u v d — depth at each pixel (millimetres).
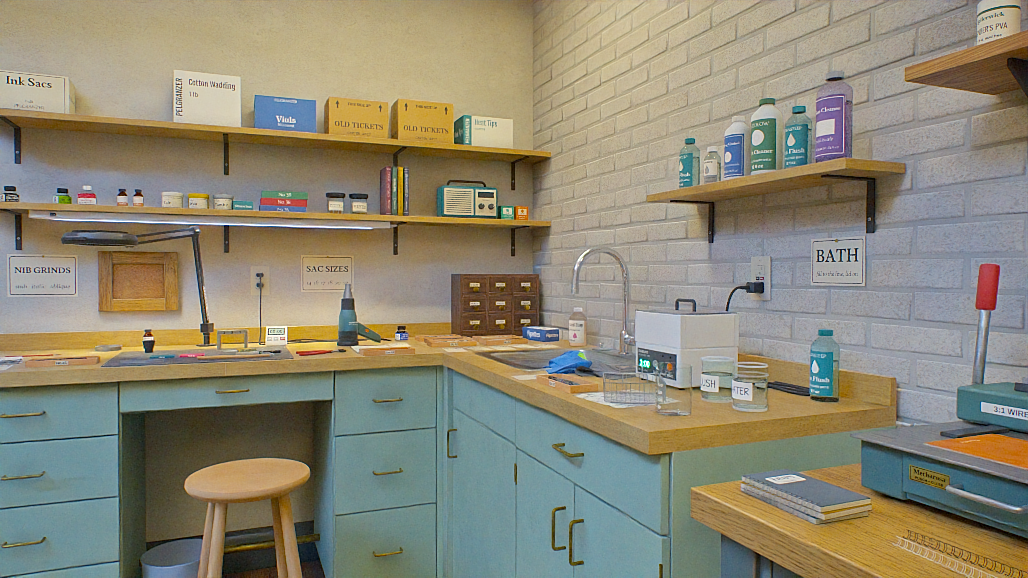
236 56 2632
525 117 3102
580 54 2693
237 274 2648
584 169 2666
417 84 2907
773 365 1684
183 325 2578
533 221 2909
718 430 1219
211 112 2447
